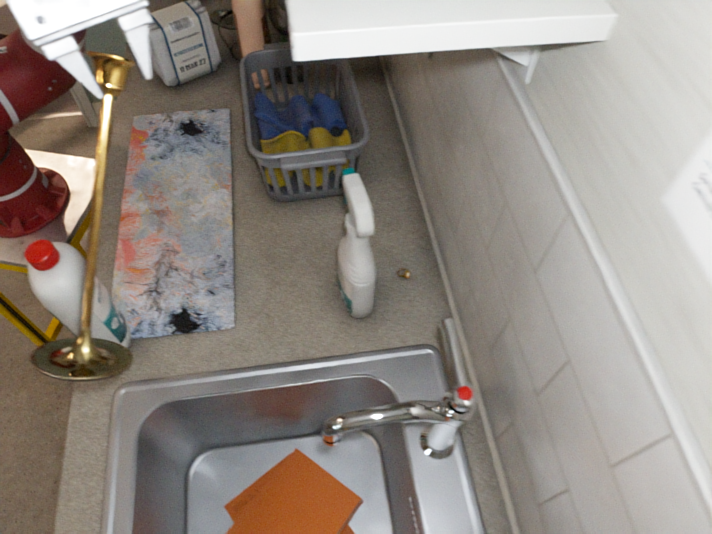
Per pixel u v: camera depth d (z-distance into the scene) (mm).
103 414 757
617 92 390
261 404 830
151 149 1050
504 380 673
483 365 751
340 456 959
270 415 873
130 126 1092
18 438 1607
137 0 387
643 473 394
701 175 314
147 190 987
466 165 725
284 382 788
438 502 698
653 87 350
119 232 933
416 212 976
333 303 867
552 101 489
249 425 896
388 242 937
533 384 583
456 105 737
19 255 1118
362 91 1165
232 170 1027
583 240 445
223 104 1134
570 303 480
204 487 924
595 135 426
